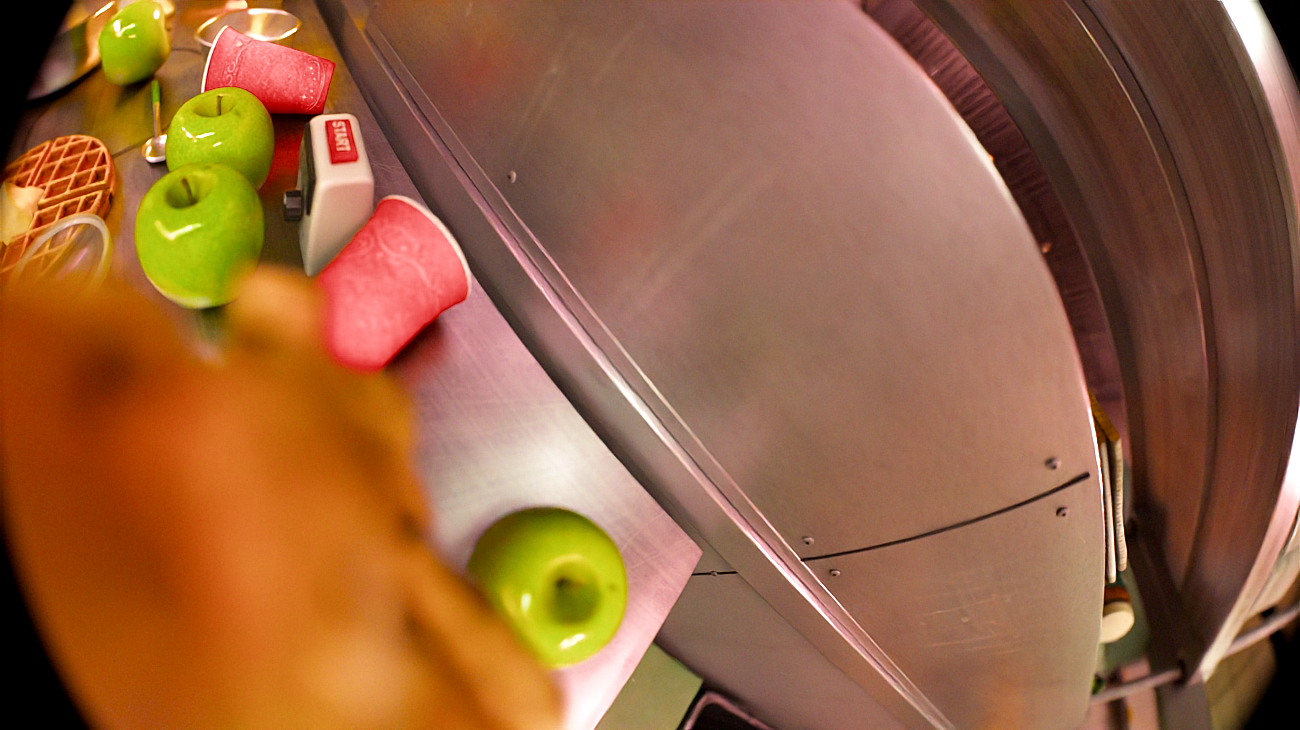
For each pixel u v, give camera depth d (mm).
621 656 176
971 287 115
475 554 124
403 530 59
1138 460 295
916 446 156
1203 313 100
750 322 176
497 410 210
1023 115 265
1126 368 286
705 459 234
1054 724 161
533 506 150
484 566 116
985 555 155
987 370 123
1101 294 286
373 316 132
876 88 101
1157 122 82
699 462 238
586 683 154
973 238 107
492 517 177
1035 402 114
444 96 205
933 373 138
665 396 228
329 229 142
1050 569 130
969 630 184
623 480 245
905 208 117
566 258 217
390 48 208
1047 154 268
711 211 159
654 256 185
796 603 252
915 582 192
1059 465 113
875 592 215
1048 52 159
